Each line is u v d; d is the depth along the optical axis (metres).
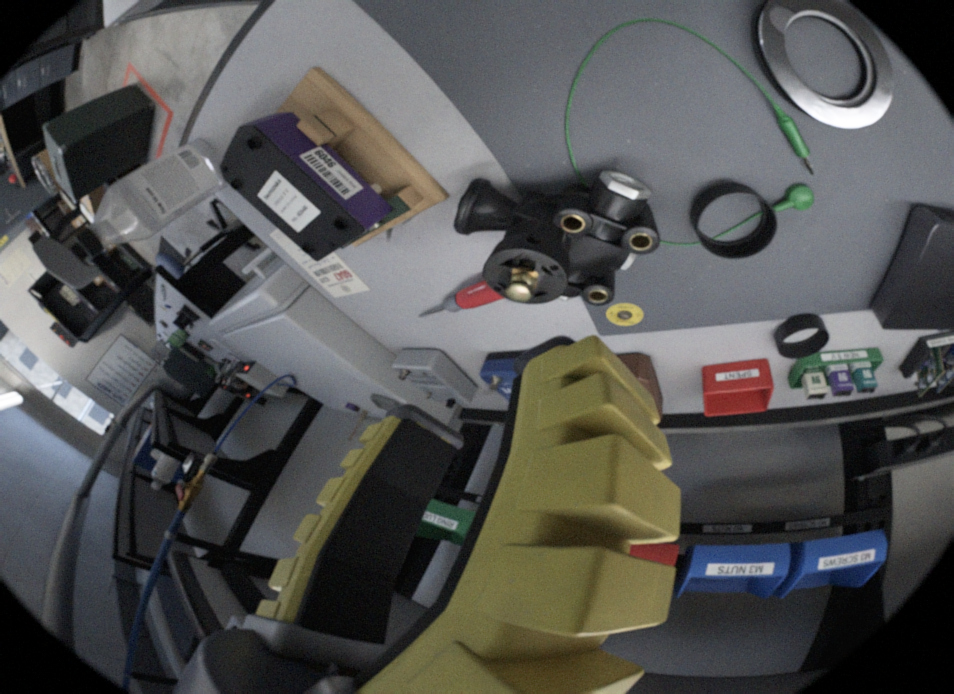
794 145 0.092
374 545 0.054
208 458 0.500
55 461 1.158
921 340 0.105
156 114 0.853
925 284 0.066
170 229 1.882
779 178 0.119
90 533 0.808
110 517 1.202
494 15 0.098
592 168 0.178
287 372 0.810
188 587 0.141
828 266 0.143
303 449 1.097
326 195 0.182
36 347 1.643
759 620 0.144
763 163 0.118
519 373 0.058
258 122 0.142
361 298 0.415
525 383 0.052
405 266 0.331
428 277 0.336
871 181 0.072
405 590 0.406
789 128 0.084
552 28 0.098
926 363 0.099
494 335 0.392
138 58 0.477
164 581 0.684
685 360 0.311
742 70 0.074
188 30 0.419
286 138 0.158
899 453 0.115
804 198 0.113
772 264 0.173
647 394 0.051
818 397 0.205
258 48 0.129
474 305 0.310
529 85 0.139
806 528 0.173
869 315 0.145
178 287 0.726
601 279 0.210
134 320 2.966
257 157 0.163
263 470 0.876
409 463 0.074
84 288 2.297
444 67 0.139
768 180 0.125
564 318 0.323
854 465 0.185
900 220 0.071
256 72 0.151
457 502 0.557
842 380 0.186
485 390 0.549
